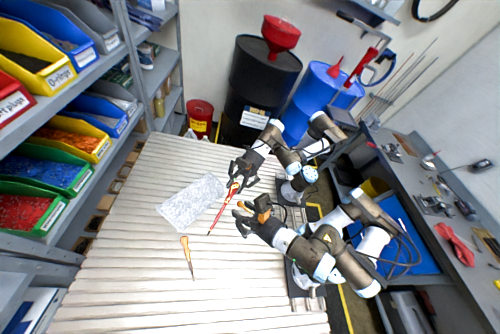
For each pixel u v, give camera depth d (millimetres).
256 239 750
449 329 1412
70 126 707
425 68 1716
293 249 376
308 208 1999
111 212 635
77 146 697
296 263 377
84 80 560
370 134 1649
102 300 498
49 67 456
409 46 1556
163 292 551
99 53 648
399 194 1347
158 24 974
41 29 561
